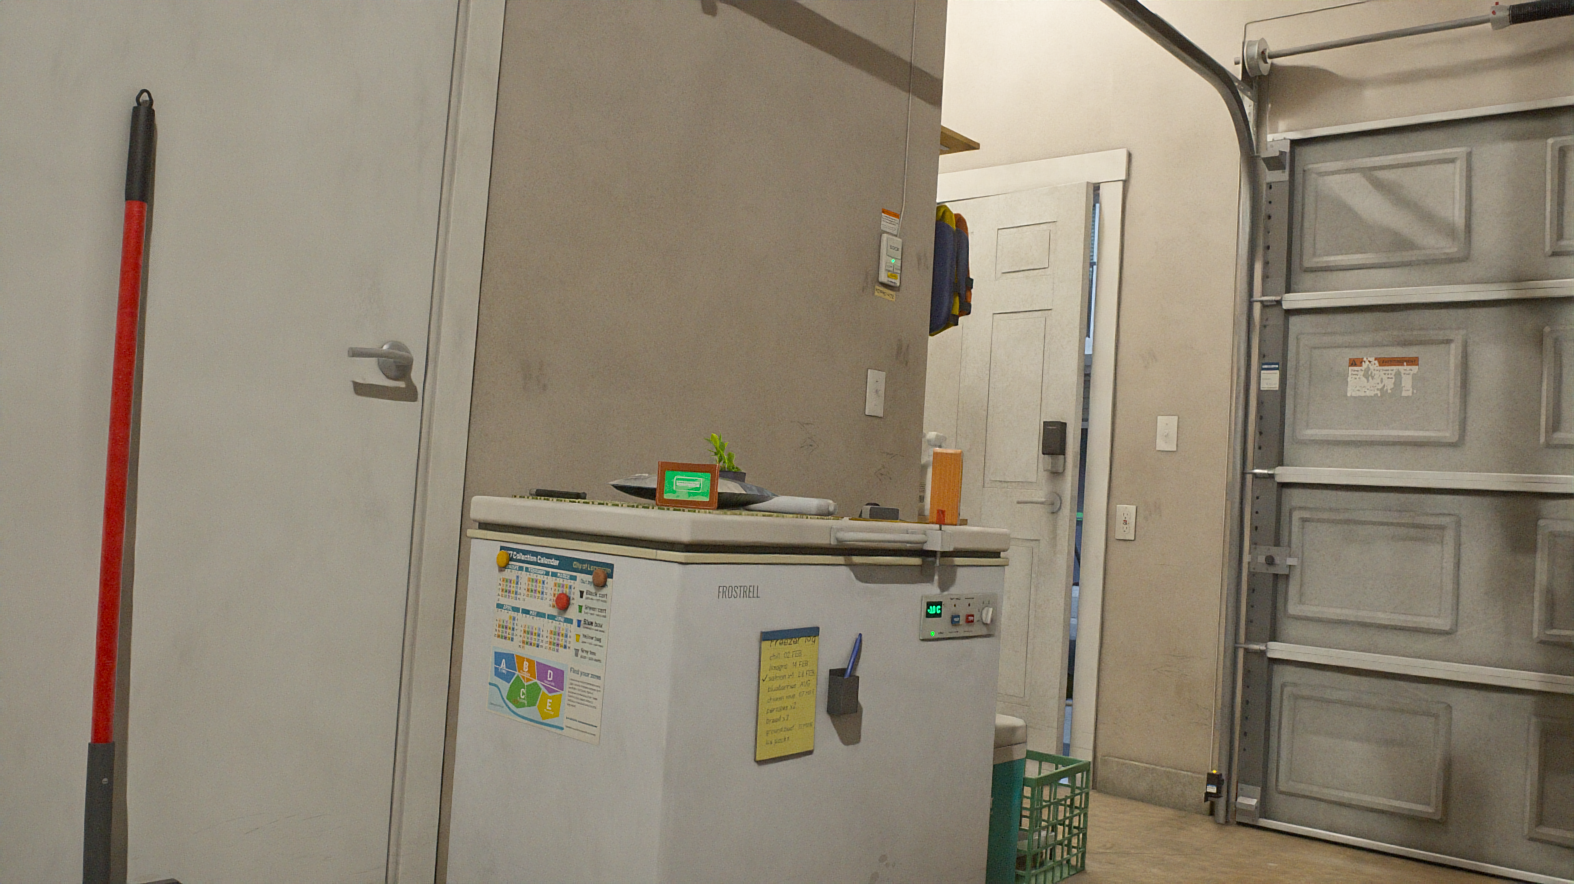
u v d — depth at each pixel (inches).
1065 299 169.07
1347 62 150.05
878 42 123.34
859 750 82.34
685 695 70.16
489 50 88.10
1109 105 170.78
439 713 85.77
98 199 68.94
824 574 79.33
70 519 68.08
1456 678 134.43
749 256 109.62
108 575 66.92
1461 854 134.10
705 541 71.08
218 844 74.55
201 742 73.75
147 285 71.09
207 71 73.46
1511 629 133.00
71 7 67.57
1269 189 152.89
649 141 100.50
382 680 82.98
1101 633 164.89
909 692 86.54
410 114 83.98
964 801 92.06
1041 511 168.92
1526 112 136.22
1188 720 156.10
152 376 71.39
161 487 71.86
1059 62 176.51
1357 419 145.57
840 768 80.85
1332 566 145.98
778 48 112.12
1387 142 145.89
